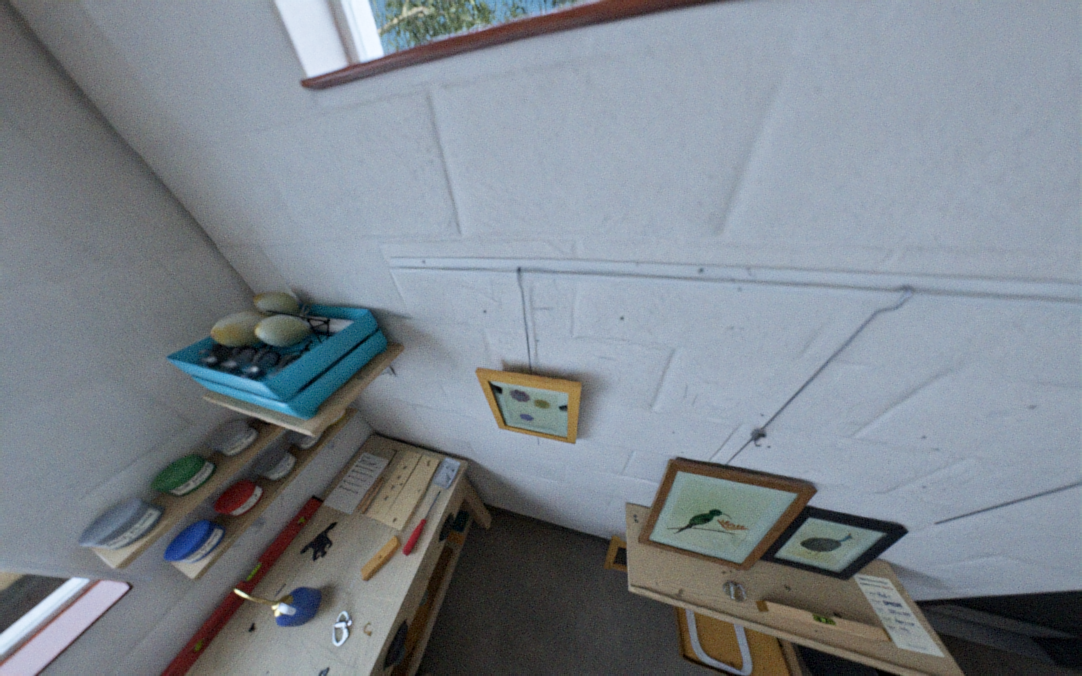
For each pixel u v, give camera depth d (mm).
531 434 687
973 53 173
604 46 227
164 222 513
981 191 215
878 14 174
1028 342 275
